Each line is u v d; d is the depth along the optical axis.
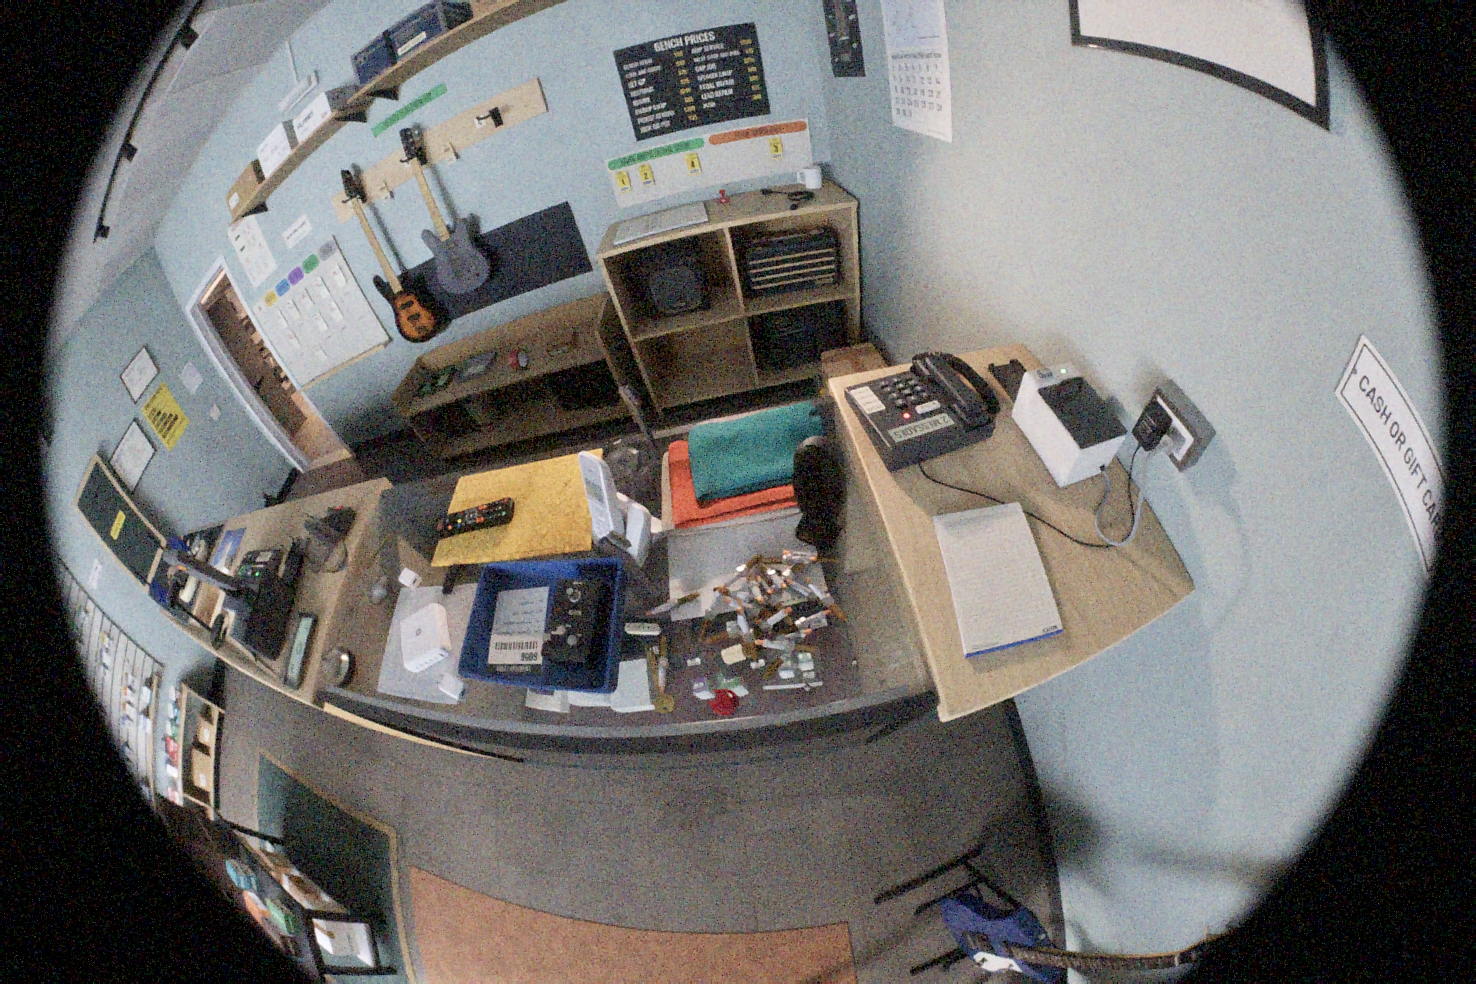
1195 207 0.283
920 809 0.868
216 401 1.749
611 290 1.742
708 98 1.542
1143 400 0.480
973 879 0.626
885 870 0.746
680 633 1.282
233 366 1.890
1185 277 0.342
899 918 0.607
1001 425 0.663
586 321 2.263
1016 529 0.518
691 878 0.805
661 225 1.665
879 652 0.761
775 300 1.947
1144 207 0.374
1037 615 0.429
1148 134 0.306
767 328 2.103
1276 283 0.191
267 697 1.132
